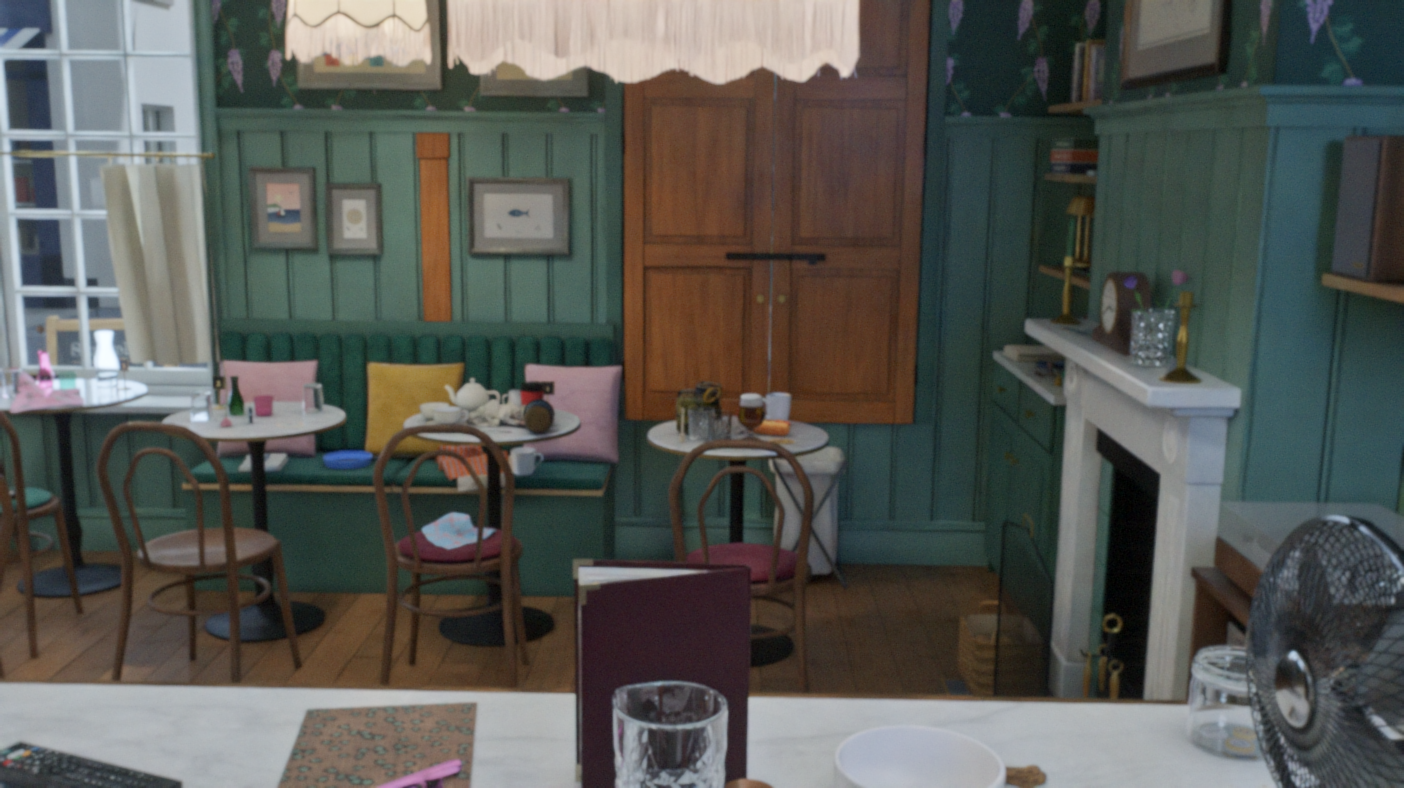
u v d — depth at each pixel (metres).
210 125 5.217
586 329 5.290
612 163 5.203
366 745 1.367
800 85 5.131
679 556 3.761
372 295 5.348
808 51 2.075
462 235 5.298
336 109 5.176
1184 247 3.286
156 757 1.340
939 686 4.229
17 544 5.328
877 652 4.513
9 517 3.324
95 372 5.615
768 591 3.766
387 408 5.166
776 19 2.021
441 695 1.500
